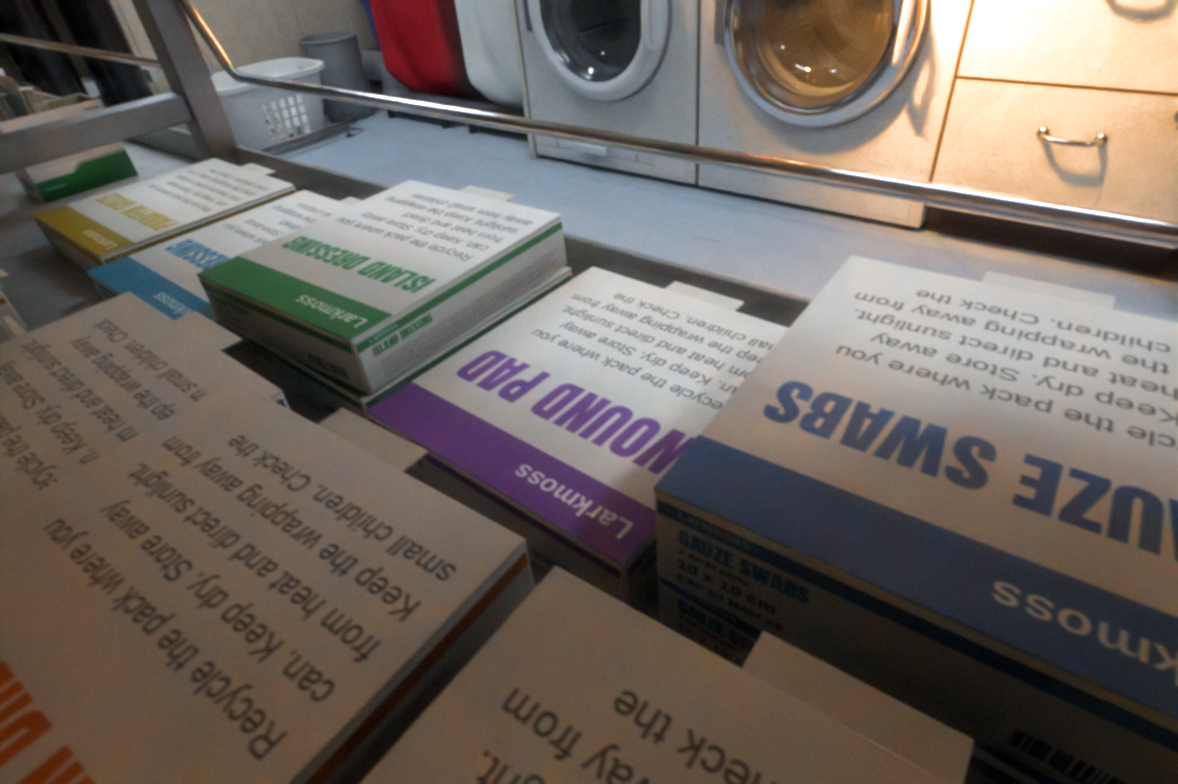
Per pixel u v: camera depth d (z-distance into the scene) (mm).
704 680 143
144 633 169
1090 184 1297
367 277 345
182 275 442
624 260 427
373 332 307
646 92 1808
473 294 352
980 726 164
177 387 285
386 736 160
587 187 1953
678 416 285
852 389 218
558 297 374
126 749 146
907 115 1450
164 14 591
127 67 2069
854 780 126
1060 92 1249
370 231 392
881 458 192
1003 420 202
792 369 229
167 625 170
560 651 151
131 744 146
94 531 198
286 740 145
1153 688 136
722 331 335
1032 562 161
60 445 259
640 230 1694
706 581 199
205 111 642
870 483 185
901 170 1518
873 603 162
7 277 527
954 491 181
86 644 167
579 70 1868
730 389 298
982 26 1267
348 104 2653
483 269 353
